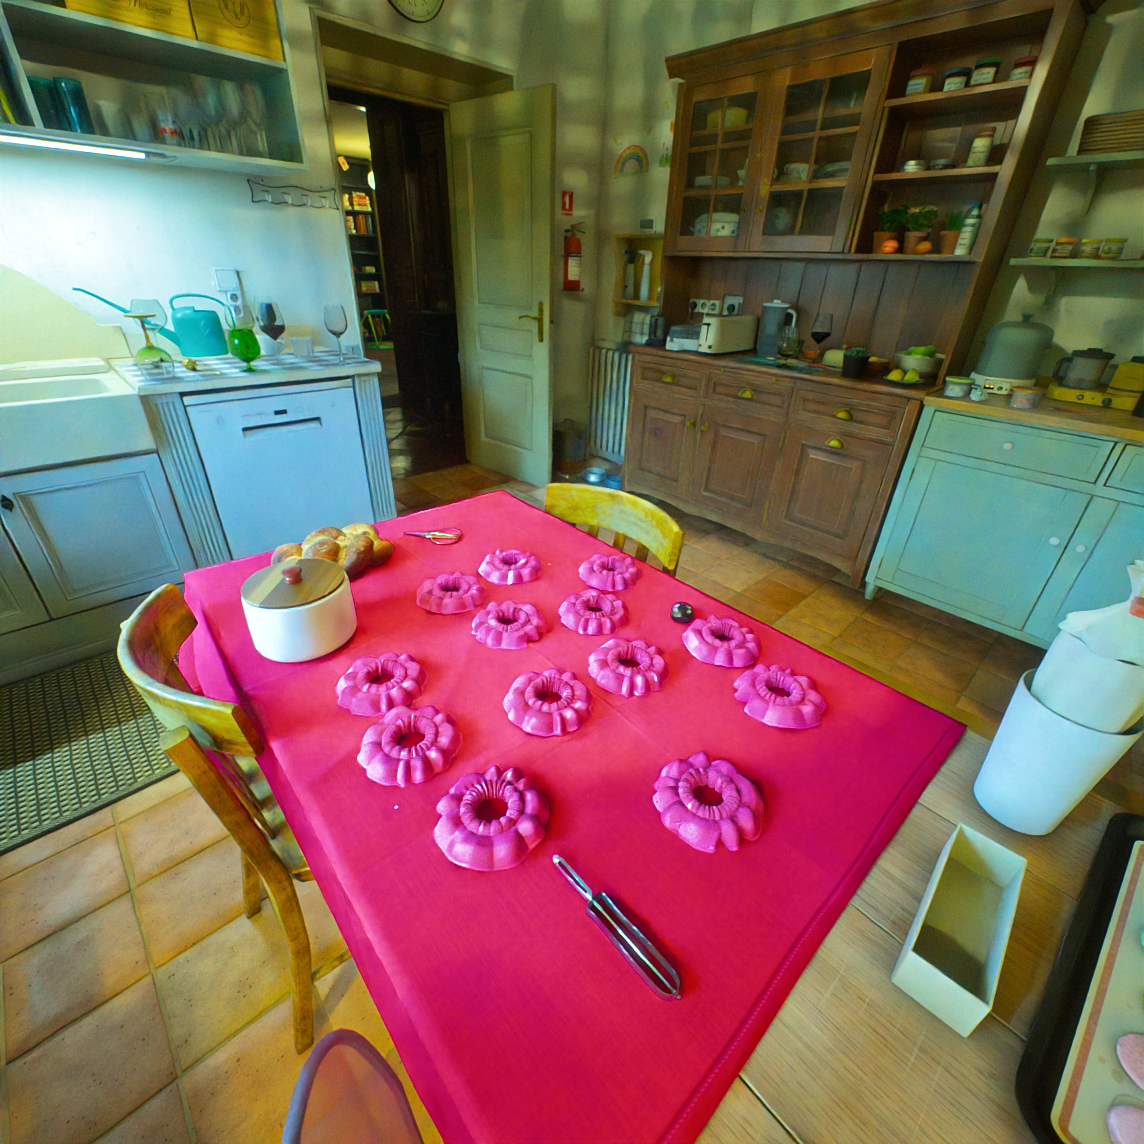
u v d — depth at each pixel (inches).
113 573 75.36
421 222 189.74
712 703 30.08
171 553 78.92
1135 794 39.58
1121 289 78.17
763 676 30.82
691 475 118.79
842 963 18.97
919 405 83.84
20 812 54.94
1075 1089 16.04
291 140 81.30
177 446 74.71
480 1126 15.03
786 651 34.35
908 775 26.15
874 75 80.85
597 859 21.96
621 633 35.53
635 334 134.79
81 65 71.92
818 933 19.75
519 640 33.74
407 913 19.87
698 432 114.04
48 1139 35.08
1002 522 78.58
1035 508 75.33
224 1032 40.16
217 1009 41.38
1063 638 20.85
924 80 79.19
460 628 35.43
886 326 99.22
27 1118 35.88
